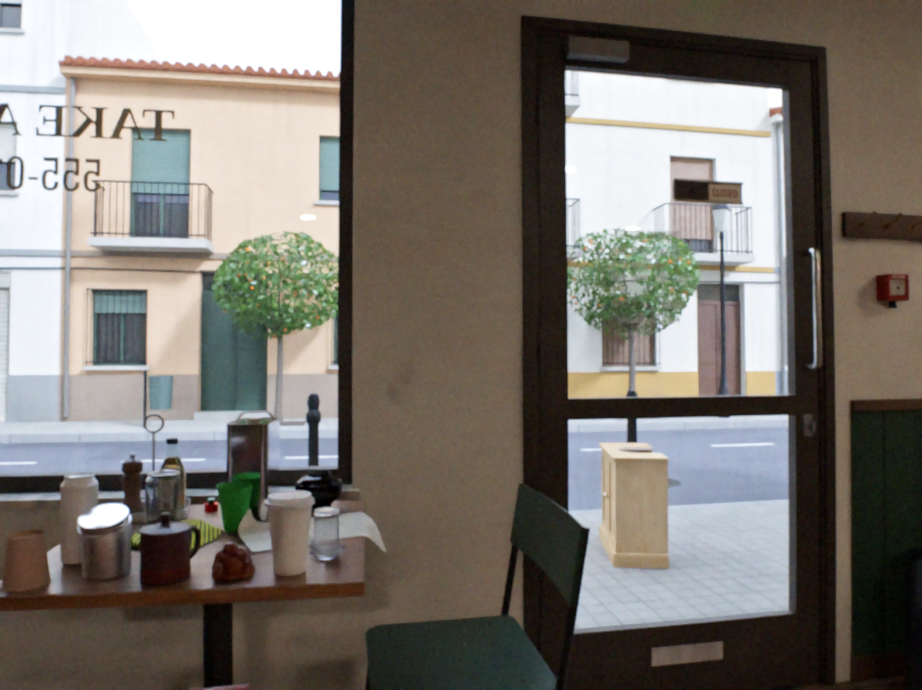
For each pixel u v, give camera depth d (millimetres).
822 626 2152
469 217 1984
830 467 2163
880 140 2246
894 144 2256
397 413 1931
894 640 2192
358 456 1908
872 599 2181
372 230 1933
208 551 1293
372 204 1935
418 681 1336
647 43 2098
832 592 2153
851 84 2232
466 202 1984
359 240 1925
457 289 1972
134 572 1161
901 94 2268
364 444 1912
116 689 1776
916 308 2253
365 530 1461
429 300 1956
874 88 2248
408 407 1937
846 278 2206
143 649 1791
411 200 1955
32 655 1741
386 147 1946
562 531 1420
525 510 1670
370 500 1911
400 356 1937
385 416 1925
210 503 1629
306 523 1167
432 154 1970
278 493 1202
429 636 1556
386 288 1935
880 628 2184
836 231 2205
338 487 1634
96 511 1156
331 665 1878
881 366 2222
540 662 1419
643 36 2087
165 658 1801
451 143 1981
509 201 2007
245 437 1516
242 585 1100
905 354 2240
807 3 2211
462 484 1959
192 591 1079
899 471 2211
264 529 1453
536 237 2015
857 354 2206
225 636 1375
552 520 1500
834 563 2157
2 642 1729
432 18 1981
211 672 1362
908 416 2223
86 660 1765
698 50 2140
